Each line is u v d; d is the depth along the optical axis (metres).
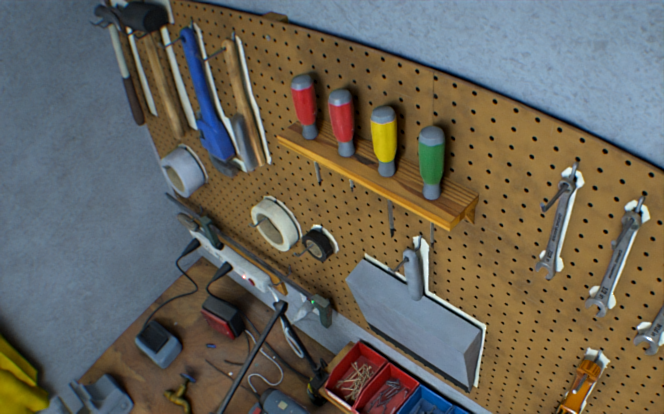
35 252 1.172
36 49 0.877
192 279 1.566
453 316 0.901
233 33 0.720
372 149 0.720
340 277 1.106
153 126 1.189
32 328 1.262
